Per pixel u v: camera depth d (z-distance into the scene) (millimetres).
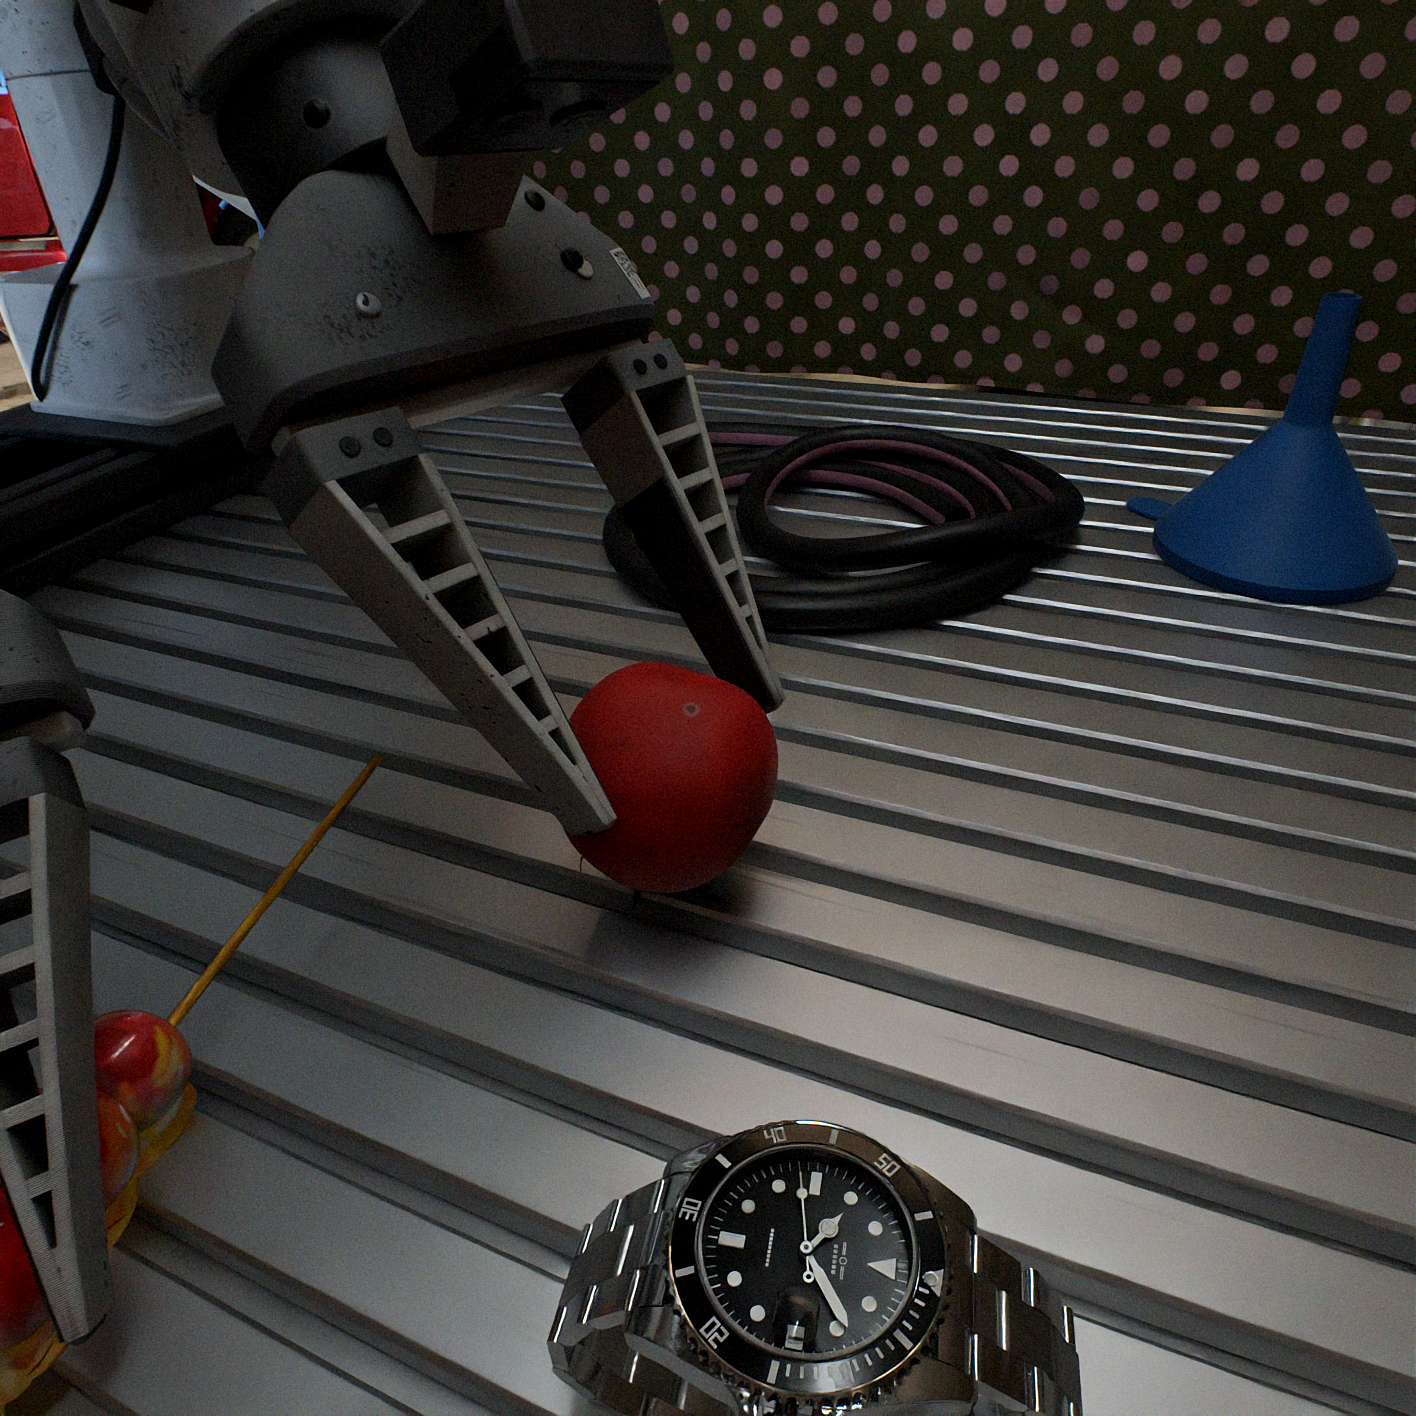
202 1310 189
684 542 272
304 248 206
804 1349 124
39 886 178
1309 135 542
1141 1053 238
